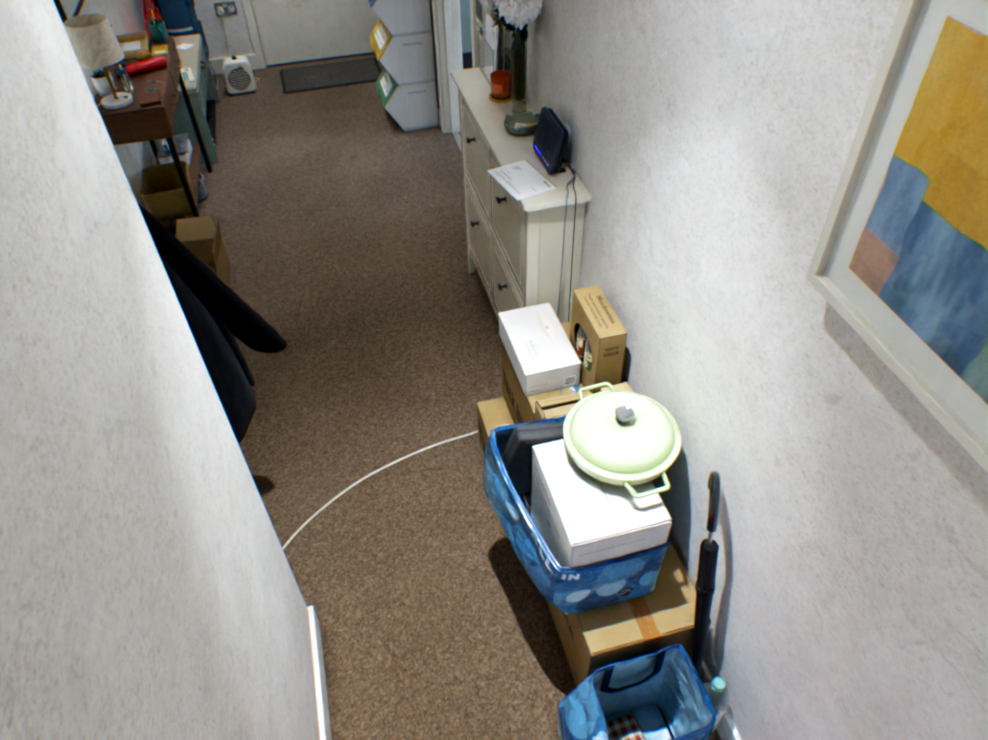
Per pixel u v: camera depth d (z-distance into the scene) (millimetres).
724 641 1974
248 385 1918
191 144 4426
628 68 1855
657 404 1937
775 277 1399
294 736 1668
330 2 5373
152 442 1069
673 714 2114
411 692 2209
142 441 1026
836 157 1165
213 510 1348
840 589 1391
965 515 1047
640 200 1945
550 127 2355
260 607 1585
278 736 1504
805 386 1373
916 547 1161
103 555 813
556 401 2217
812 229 1261
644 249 1983
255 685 1396
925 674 1198
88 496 805
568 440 1887
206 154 4368
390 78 4695
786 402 1448
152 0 4505
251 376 2028
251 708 1330
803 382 1377
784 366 1429
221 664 1194
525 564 1993
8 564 614
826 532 1400
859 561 1315
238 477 1632
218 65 5455
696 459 1921
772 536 1607
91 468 829
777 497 1553
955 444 1040
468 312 3466
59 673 663
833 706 1496
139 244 1210
